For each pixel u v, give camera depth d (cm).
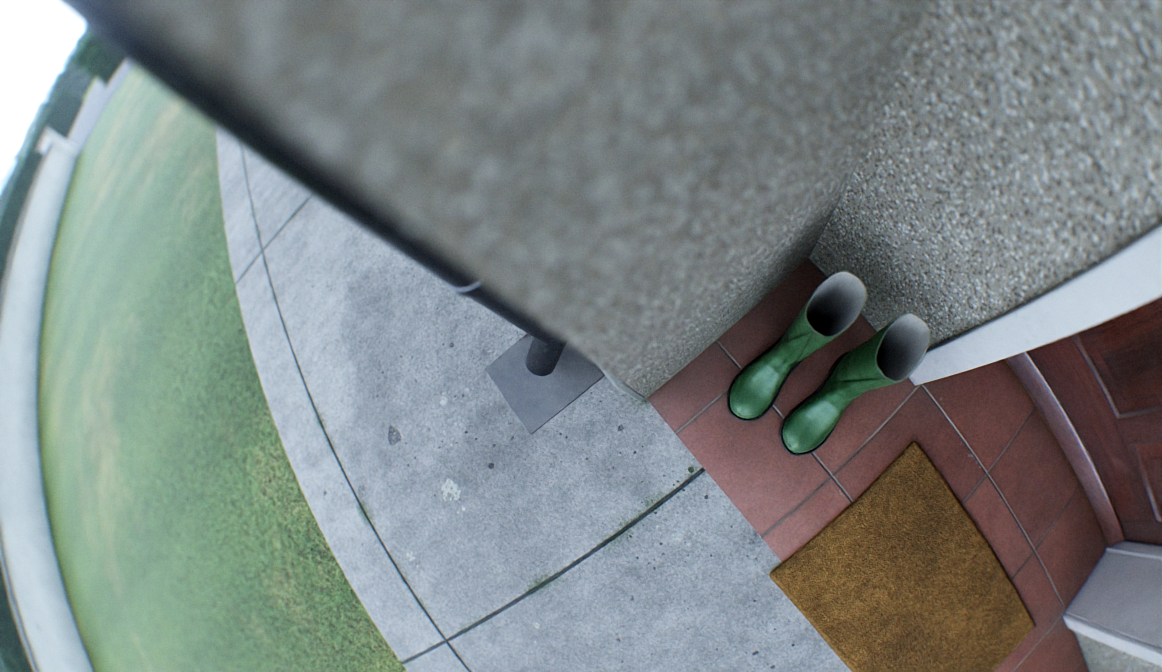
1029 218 35.9
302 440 115.8
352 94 11.4
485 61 13.7
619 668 83.1
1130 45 11.9
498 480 100.7
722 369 96.8
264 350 128.4
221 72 7.8
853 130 46.3
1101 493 58.2
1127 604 35.0
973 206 44.1
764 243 59.2
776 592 81.3
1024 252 39.5
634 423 97.8
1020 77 26.2
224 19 6.8
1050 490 68.7
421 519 102.0
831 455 86.7
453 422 106.8
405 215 17.0
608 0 14.4
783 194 47.5
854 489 83.6
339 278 127.1
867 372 64.8
